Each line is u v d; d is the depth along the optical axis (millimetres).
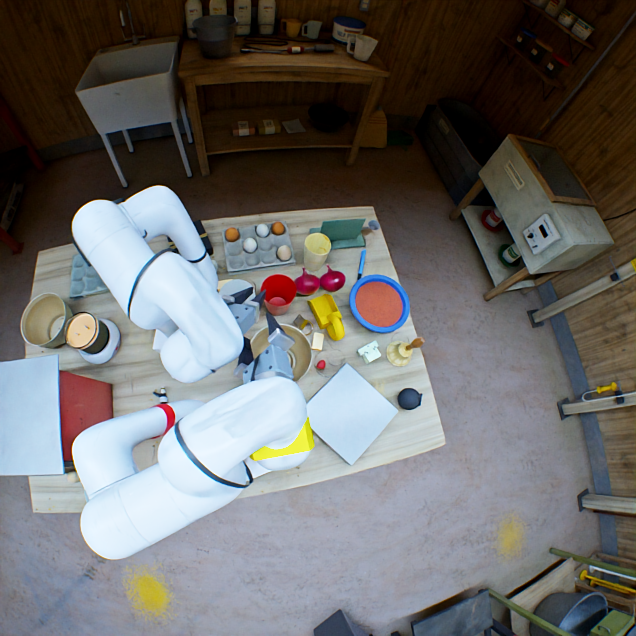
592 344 1748
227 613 1168
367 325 855
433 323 1930
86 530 222
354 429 797
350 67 1471
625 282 1447
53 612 946
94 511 235
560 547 1488
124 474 330
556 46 1386
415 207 2266
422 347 1859
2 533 1046
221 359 376
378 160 2399
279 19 1511
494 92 2102
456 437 1688
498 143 2209
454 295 2033
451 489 1573
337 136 2122
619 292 1500
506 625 1259
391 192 2282
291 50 1425
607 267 1562
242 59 1368
